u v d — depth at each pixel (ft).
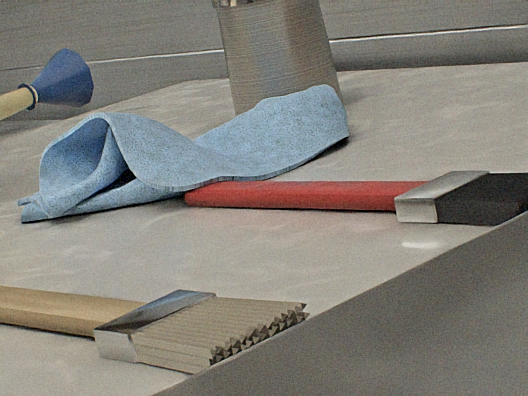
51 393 1.264
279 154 2.109
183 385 1.006
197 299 1.358
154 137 2.042
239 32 2.507
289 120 2.171
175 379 1.230
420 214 1.586
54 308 1.459
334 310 1.106
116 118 2.029
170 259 1.681
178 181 1.959
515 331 1.133
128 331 1.299
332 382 1.069
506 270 1.223
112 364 1.313
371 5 3.053
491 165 1.814
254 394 1.033
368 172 1.939
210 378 1.020
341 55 3.186
